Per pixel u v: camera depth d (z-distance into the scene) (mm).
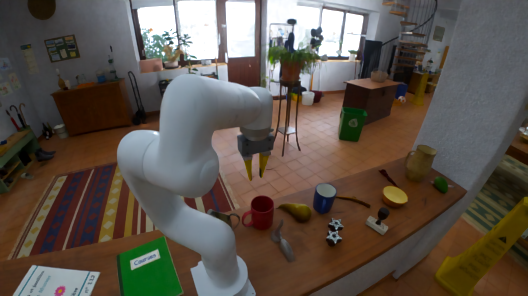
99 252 570
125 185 2246
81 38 2930
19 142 2295
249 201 2110
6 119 2351
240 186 2309
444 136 923
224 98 257
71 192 2076
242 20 4173
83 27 2860
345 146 3130
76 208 1877
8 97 2412
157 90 3963
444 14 5687
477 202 2002
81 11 2722
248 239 656
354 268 570
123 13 3029
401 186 883
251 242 646
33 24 2457
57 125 3190
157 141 255
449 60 817
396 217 727
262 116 434
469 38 706
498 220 1738
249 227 698
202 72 4143
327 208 734
